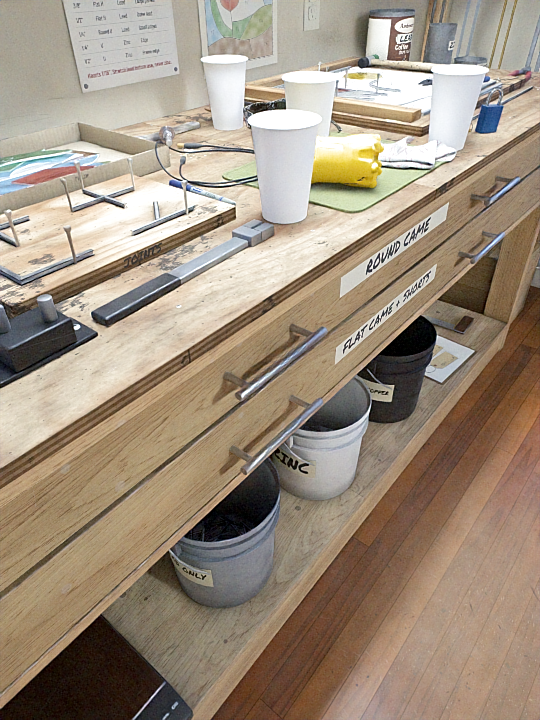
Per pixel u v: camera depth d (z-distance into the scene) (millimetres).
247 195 788
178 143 981
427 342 1440
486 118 1004
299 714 1026
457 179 849
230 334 525
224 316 523
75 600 562
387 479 1375
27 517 468
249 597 1065
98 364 464
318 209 740
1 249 608
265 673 1083
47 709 890
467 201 1060
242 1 1240
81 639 977
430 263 1028
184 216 678
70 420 408
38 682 922
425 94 1194
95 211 696
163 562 1144
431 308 1943
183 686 953
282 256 626
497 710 1028
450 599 1199
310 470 1193
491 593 1210
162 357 471
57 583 531
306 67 1503
